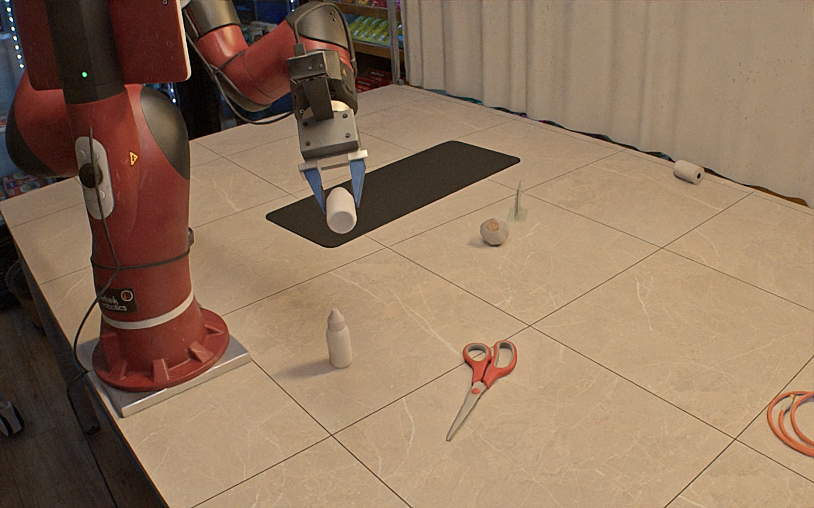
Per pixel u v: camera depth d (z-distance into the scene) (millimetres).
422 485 779
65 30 751
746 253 1187
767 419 818
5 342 2450
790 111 1314
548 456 804
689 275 1136
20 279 2509
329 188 1545
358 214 1416
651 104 1586
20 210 1587
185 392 950
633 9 1527
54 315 1157
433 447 833
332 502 763
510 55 1895
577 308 1075
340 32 886
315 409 907
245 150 1822
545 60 1806
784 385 870
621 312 1056
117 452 1918
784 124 1337
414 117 1970
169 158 889
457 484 777
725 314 1028
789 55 1275
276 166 1699
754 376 894
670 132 1589
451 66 2102
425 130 1863
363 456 826
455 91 2130
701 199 1394
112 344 936
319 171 836
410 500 760
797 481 721
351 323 1080
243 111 3589
